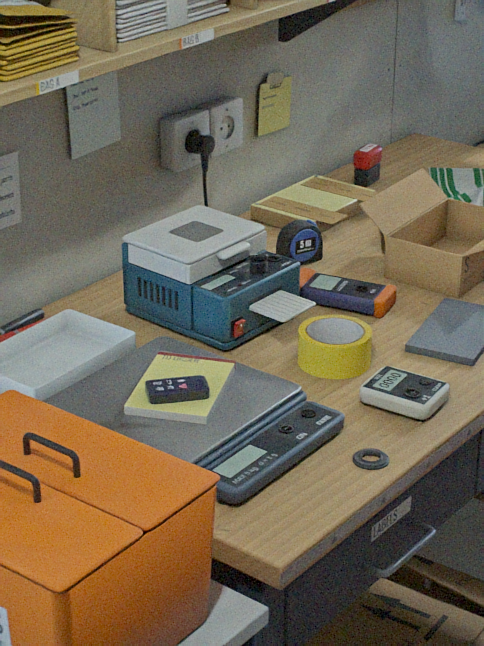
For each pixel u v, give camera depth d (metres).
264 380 1.779
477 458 1.909
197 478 1.385
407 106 2.746
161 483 1.376
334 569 1.656
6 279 1.989
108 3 1.690
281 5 1.942
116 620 1.314
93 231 2.109
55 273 2.067
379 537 1.728
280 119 2.404
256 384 1.770
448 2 2.760
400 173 2.571
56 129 1.984
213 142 2.170
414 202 2.208
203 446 1.634
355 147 2.635
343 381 1.852
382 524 1.724
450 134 2.919
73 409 1.711
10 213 1.949
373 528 1.707
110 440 1.450
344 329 1.919
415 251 2.099
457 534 2.706
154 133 2.158
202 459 1.623
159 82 2.133
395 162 2.625
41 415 1.496
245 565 1.516
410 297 2.088
